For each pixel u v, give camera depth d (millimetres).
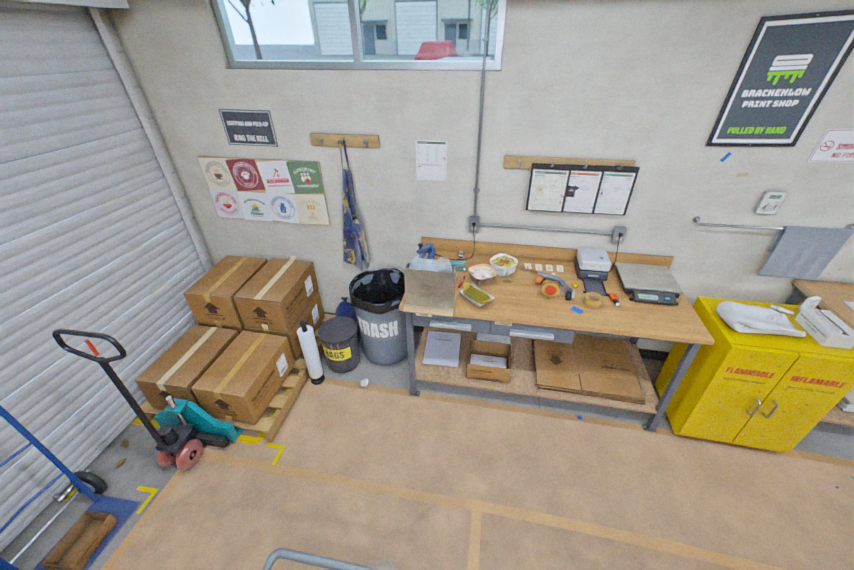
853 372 2017
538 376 2730
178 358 2677
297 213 3014
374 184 2760
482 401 2842
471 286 2461
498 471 2400
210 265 3478
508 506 2228
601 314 2285
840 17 1847
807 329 2159
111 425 2630
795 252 2386
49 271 2211
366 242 3057
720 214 2424
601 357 2873
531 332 2302
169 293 2987
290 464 2460
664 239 2581
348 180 2741
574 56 2101
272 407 2691
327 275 3330
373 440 2591
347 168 2729
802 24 1877
